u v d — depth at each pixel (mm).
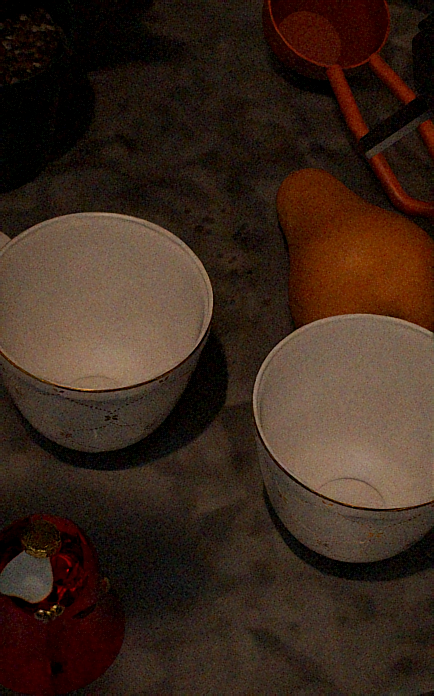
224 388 685
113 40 822
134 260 652
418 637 616
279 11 811
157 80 805
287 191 724
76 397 588
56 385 585
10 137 717
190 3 845
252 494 652
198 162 770
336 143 785
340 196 699
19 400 614
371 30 809
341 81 772
